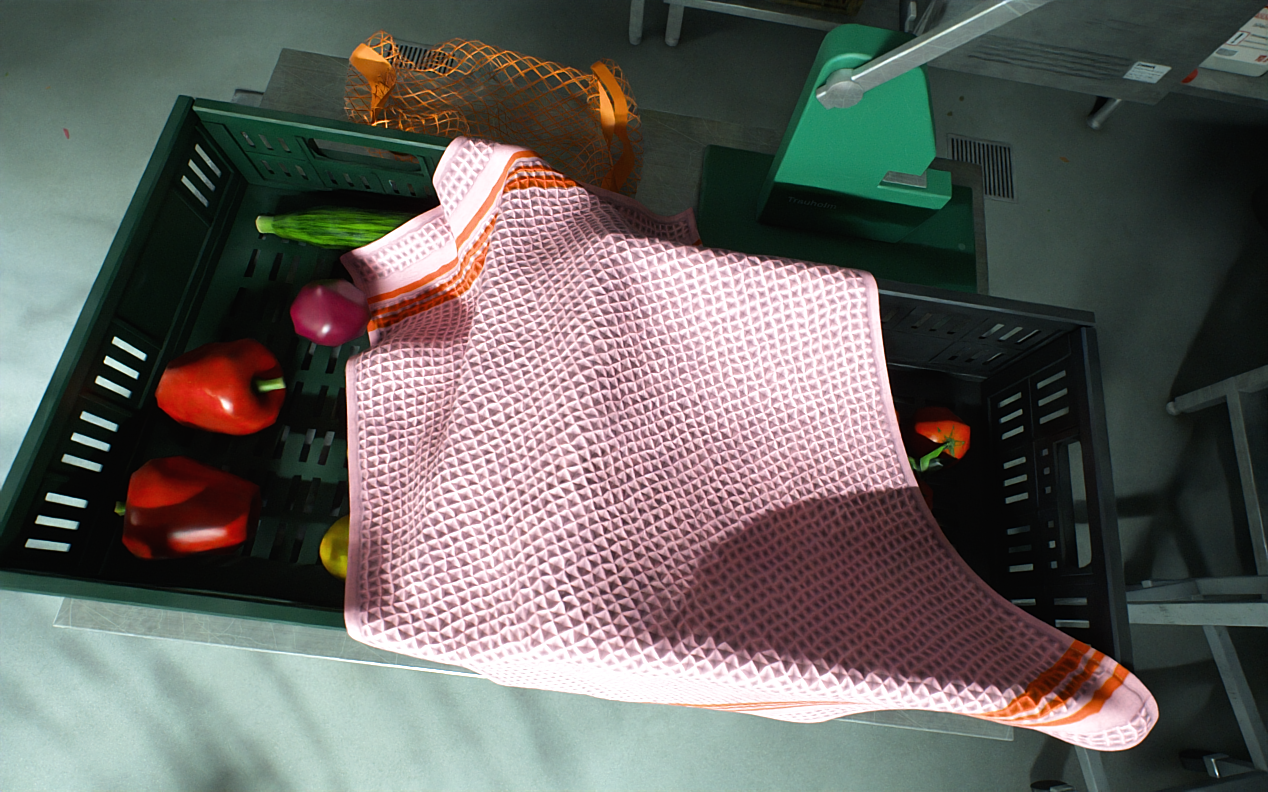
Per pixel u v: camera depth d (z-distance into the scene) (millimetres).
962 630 483
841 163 597
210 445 592
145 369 564
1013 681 440
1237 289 1867
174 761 1265
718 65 1944
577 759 1332
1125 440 1680
